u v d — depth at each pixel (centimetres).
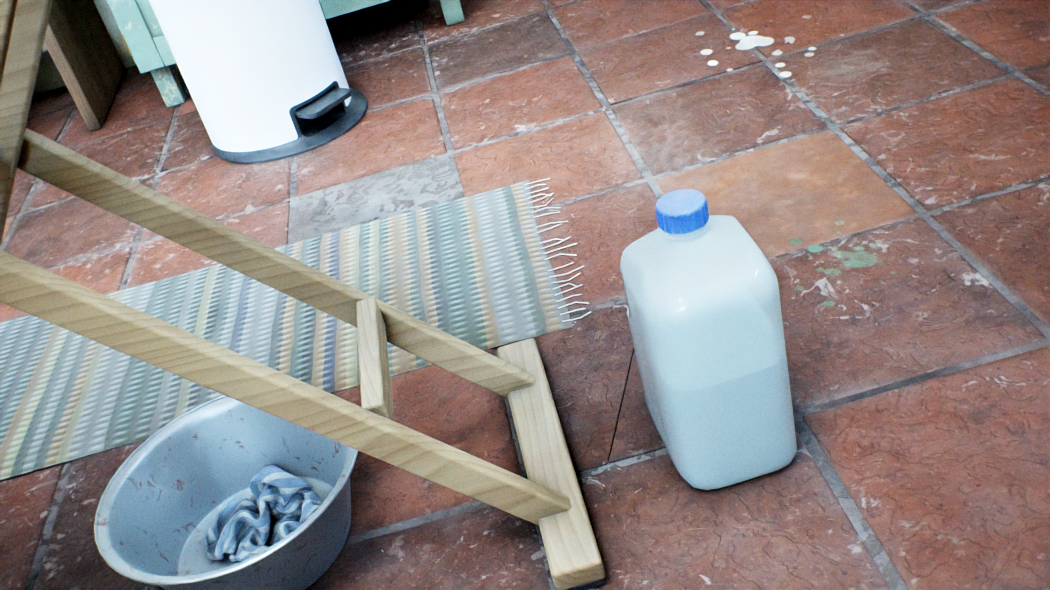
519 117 192.6
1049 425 103.6
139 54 232.8
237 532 115.7
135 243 188.7
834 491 103.6
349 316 113.4
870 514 100.0
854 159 152.7
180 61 200.2
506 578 104.2
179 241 105.6
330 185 188.4
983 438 104.3
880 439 107.4
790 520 101.7
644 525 105.6
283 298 158.7
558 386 126.6
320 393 93.8
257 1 190.5
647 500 108.3
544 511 104.3
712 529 103.1
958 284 124.4
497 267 151.3
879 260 131.8
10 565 124.0
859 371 116.4
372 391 98.5
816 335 123.0
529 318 139.0
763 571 97.6
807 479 105.4
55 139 244.8
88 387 151.4
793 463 107.6
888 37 182.7
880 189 144.7
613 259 146.4
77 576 119.6
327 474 121.1
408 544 111.3
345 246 167.5
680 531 103.9
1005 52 168.1
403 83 220.3
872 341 119.9
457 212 167.7
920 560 94.5
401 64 229.8
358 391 135.6
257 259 108.0
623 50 206.3
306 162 199.1
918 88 165.4
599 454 115.3
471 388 130.4
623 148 172.8
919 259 130.1
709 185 156.6
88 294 84.9
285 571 104.6
